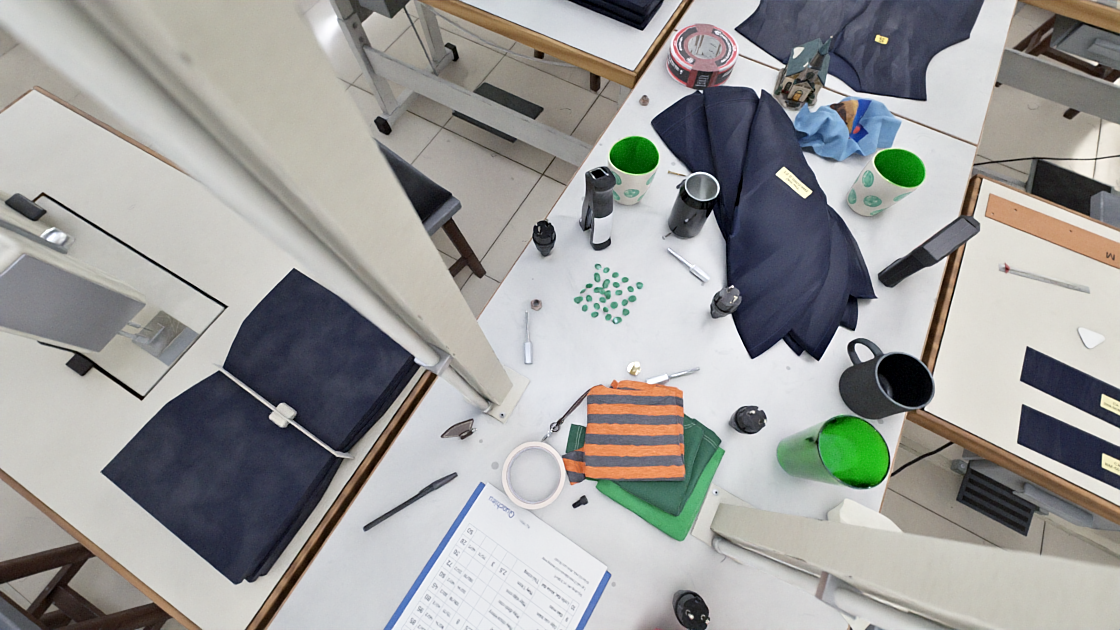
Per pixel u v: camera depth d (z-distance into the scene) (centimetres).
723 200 80.3
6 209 70.7
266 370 66.2
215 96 13.2
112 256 78.9
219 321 74.6
